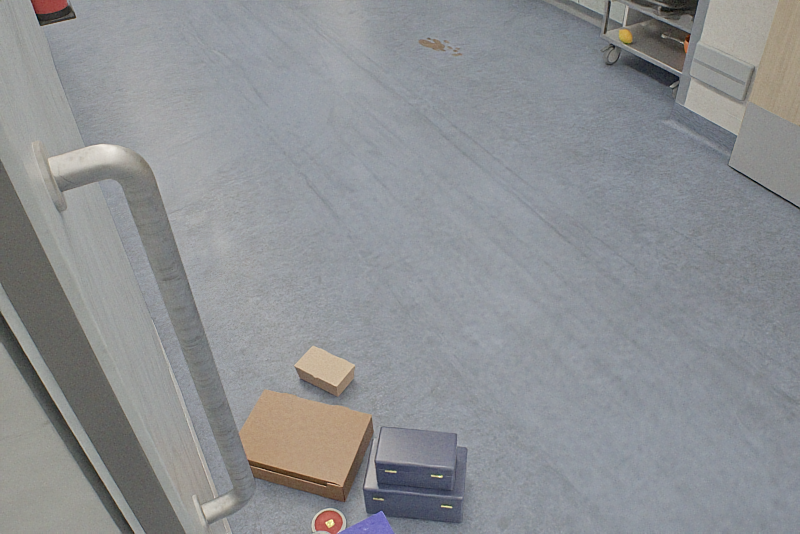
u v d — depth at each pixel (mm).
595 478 1664
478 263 2305
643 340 2005
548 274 2247
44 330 365
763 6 2387
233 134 3058
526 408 1837
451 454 1499
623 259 2289
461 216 2512
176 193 2712
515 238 2400
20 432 466
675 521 1566
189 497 611
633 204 2525
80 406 407
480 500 1634
